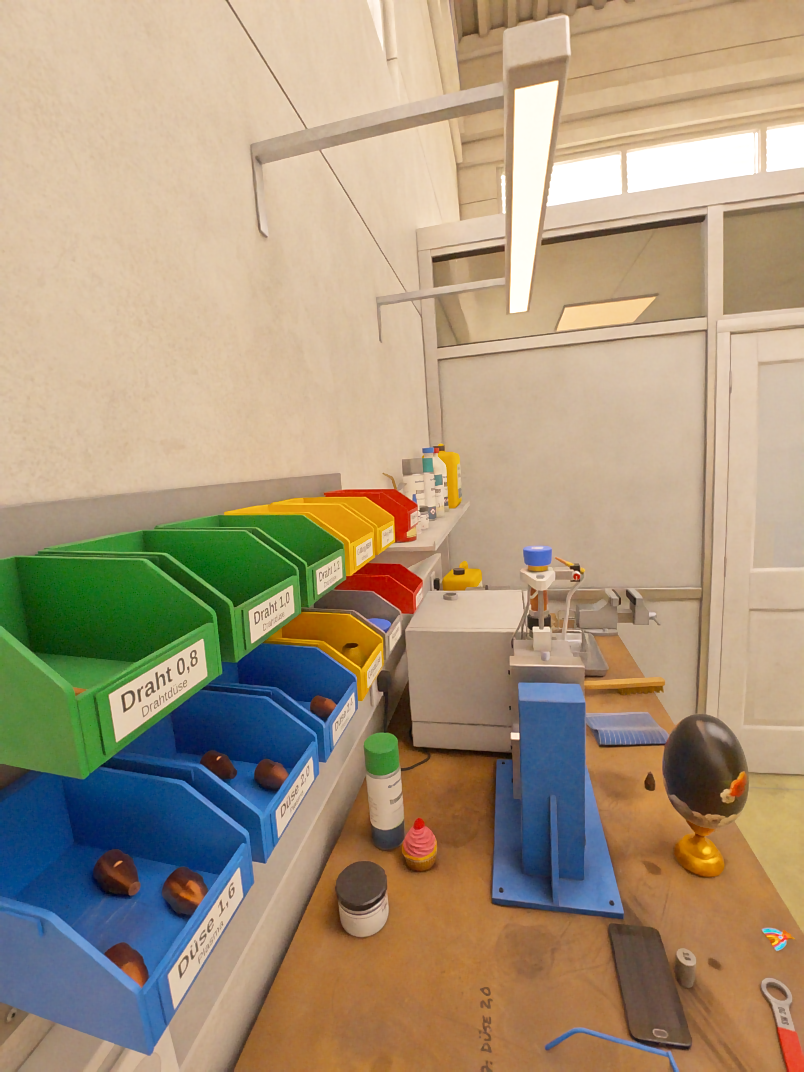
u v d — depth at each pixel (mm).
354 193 1202
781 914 657
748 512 2004
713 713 2159
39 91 359
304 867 782
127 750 401
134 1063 342
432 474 1490
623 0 4064
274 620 357
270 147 683
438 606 1250
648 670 2227
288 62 826
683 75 4055
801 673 2062
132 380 456
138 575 292
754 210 1844
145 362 474
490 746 1087
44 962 222
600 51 4256
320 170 969
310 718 443
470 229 2061
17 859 304
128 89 453
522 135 615
